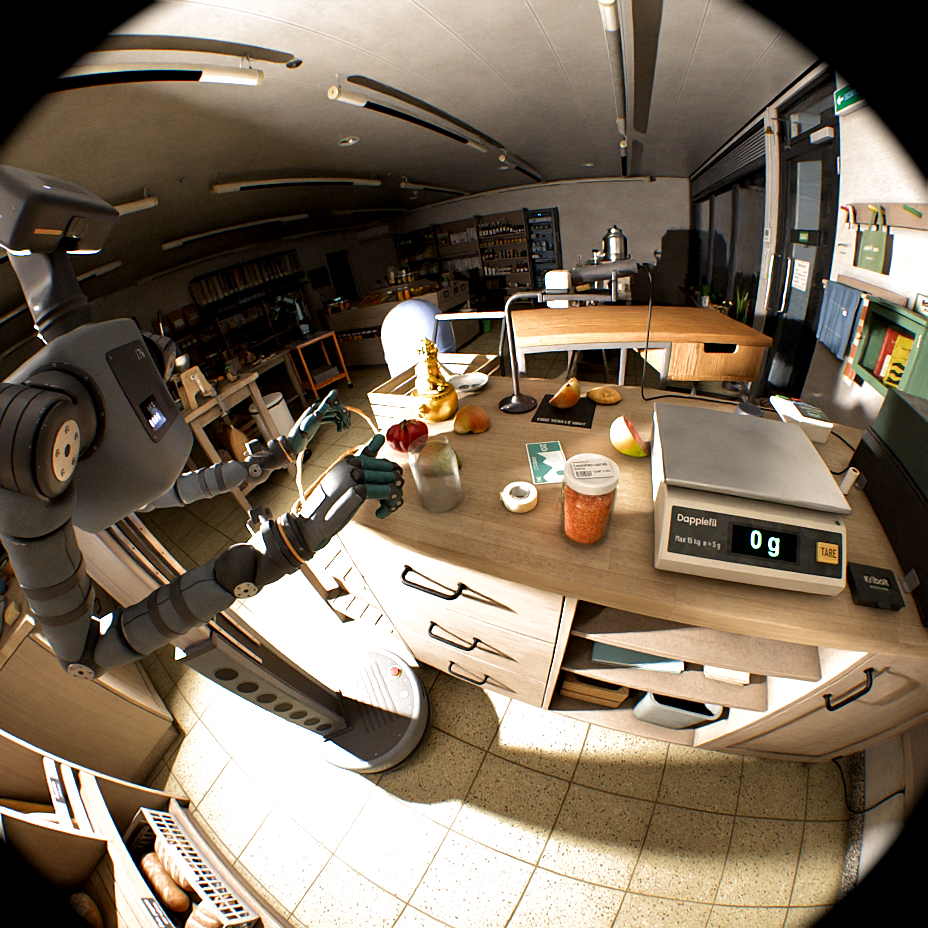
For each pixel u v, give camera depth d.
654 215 4.266
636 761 0.788
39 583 0.161
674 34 0.513
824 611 0.259
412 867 0.647
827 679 0.299
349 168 2.572
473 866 0.634
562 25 0.640
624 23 0.539
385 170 2.952
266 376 5.756
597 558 0.425
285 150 1.678
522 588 0.503
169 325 3.895
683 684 0.552
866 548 0.286
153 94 0.500
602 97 1.381
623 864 0.543
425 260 6.871
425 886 0.594
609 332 0.990
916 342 0.352
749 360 0.921
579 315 1.221
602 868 0.552
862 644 0.213
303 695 0.723
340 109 1.323
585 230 5.062
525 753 0.903
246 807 0.794
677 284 4.884
